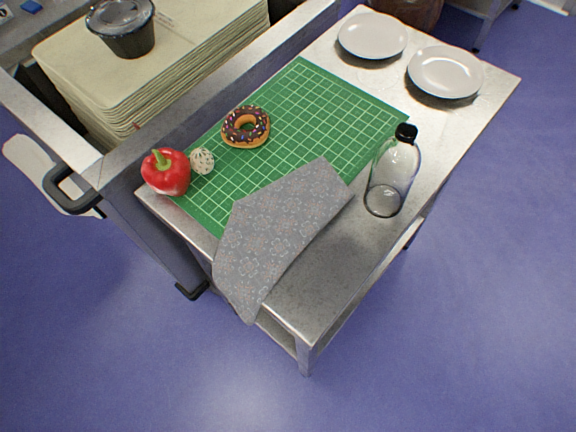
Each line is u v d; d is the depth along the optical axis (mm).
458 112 805
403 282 1557
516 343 1428
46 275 1627
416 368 1401
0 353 1477
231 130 745
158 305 1548
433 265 1587
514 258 1588
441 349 1429
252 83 939
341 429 1316
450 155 753
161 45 941
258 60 904
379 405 1348
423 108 813
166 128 813
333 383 1387
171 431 1331
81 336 1499
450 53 873
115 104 829
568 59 2136
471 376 1381
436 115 803
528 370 1382
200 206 714
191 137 877
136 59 920
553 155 1828
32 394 1403
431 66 861
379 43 905
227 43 1004
